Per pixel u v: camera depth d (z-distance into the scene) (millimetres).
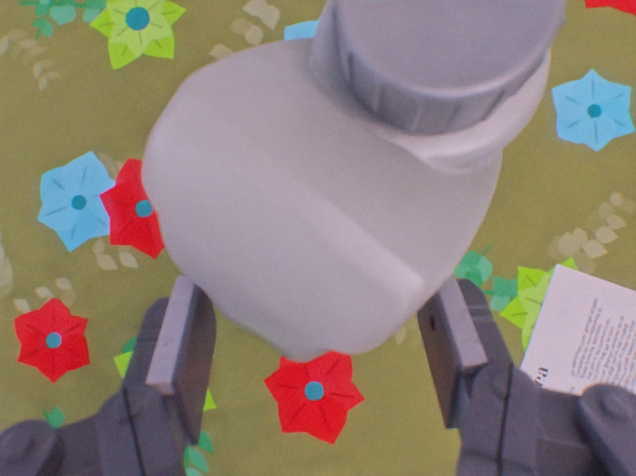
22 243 333
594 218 310
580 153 313
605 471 98
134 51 336
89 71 337
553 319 307
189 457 317
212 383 319
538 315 308
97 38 339
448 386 115
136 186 330
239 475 315
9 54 342
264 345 319
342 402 313
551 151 314
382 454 310
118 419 98
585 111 314
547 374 305
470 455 85
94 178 333
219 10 334
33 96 339
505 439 92
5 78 341
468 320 117
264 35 331
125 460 92
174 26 335
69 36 340
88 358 326
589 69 315
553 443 98
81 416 324
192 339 120
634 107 312
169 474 85
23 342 329
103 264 329
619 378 302
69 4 341
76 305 328
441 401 123
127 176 331
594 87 315
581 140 313
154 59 335
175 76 333
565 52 317
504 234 313
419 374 311
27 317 330
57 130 336
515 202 314
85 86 337
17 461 93
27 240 333
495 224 314
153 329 125
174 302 127
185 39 334
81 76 338
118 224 330
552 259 310
